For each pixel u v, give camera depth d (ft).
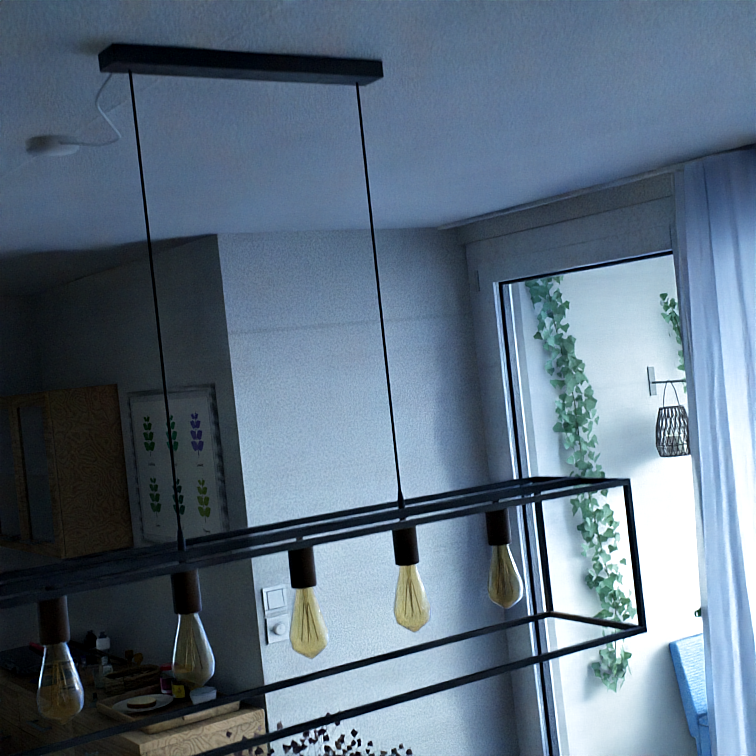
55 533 15.828
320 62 6.435
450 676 14.918
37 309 18.600
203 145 8.484
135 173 9.300
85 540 15.905
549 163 10.967
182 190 10.318
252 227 13.286
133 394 15.682
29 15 5.295
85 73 6.311
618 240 13.147
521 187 12.355
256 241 13.762
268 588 13.583
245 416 13.566
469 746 15.017
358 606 14.247
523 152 10.209
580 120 9.051
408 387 14.808
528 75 7.397
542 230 14.197
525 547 14.997
